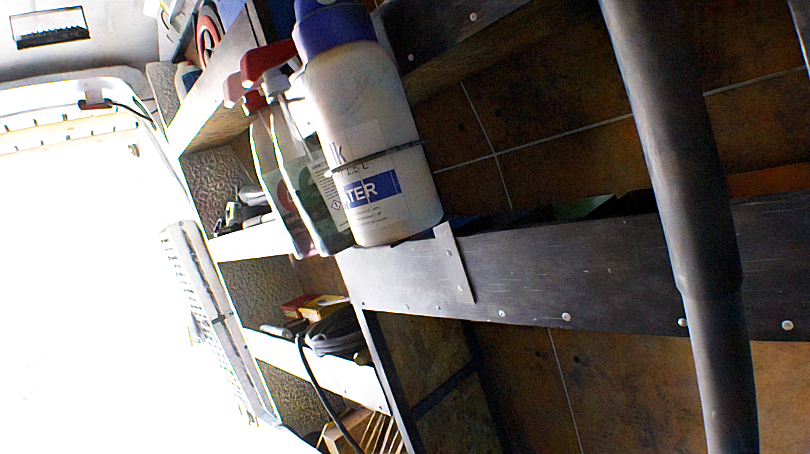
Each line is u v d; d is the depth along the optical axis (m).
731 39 0.411
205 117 0.972
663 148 0.215
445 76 0.575
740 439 0.229
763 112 0.418
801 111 0.389
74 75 1.276
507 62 0.606
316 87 0.404
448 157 0.780
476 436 0.850
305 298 1.462
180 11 1.125
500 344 0.843
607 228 0.348
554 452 0.824
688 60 0.203
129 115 3.702
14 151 3.529
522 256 0.424
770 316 0.271
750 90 0.421
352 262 0.681
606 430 0.711
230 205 1.103
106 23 1.197
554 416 0.794
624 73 0.222
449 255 0.496
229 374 2.092
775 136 0.416
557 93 0.580
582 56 0.531
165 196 2.166
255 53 0.501
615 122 0.546
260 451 3.276
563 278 0.396
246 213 1.103
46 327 7.431
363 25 0.408
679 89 0.203
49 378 7.322
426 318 0.807
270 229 0.893
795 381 0.461
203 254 1.945
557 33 0.523
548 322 0.426
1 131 3.023
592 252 0.365
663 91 0.207
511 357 0.831
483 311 0.492
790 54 0.378
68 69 1.285
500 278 0.455
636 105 0.222
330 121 0.405
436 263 0.528
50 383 7.306
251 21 0.730
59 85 1.266
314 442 1.361
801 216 0.241
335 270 1.267
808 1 0.204
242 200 1.262
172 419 4.395
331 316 1.027
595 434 0.732
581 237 0.369
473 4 0.372
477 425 0.855
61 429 5.007
